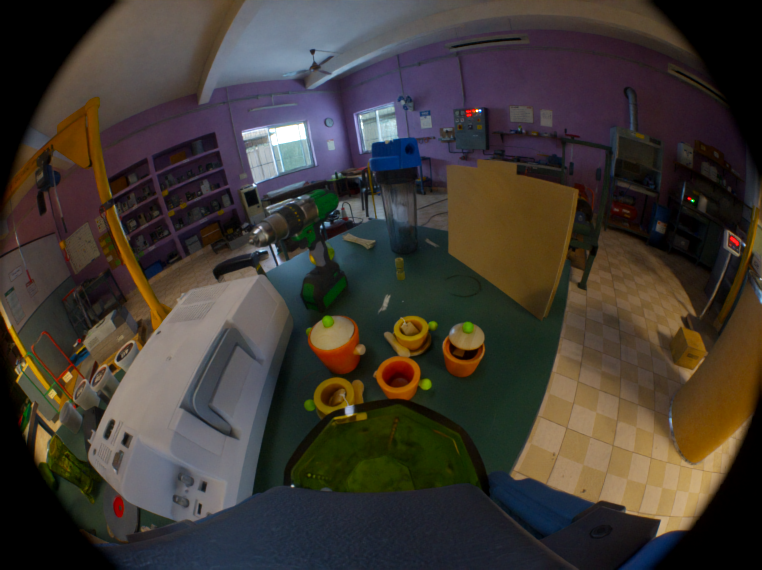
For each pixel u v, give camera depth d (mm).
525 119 2845
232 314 263
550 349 304
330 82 4565
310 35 2123
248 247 3506
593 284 1542
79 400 165
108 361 1190
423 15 1854
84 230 1667
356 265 622
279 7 1192
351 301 488
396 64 3612
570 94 2055
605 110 1786
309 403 257
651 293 1243
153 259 3362
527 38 1447
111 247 2261
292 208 359
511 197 344
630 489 331
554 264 301
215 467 141
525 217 330
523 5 1041
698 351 484
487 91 2964
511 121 3031
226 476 146
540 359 294
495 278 456
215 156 3763
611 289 1436
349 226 2710
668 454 309
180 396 156
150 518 89
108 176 1817
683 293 1064
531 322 360
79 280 1734
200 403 165
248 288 315
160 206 3191
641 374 767
